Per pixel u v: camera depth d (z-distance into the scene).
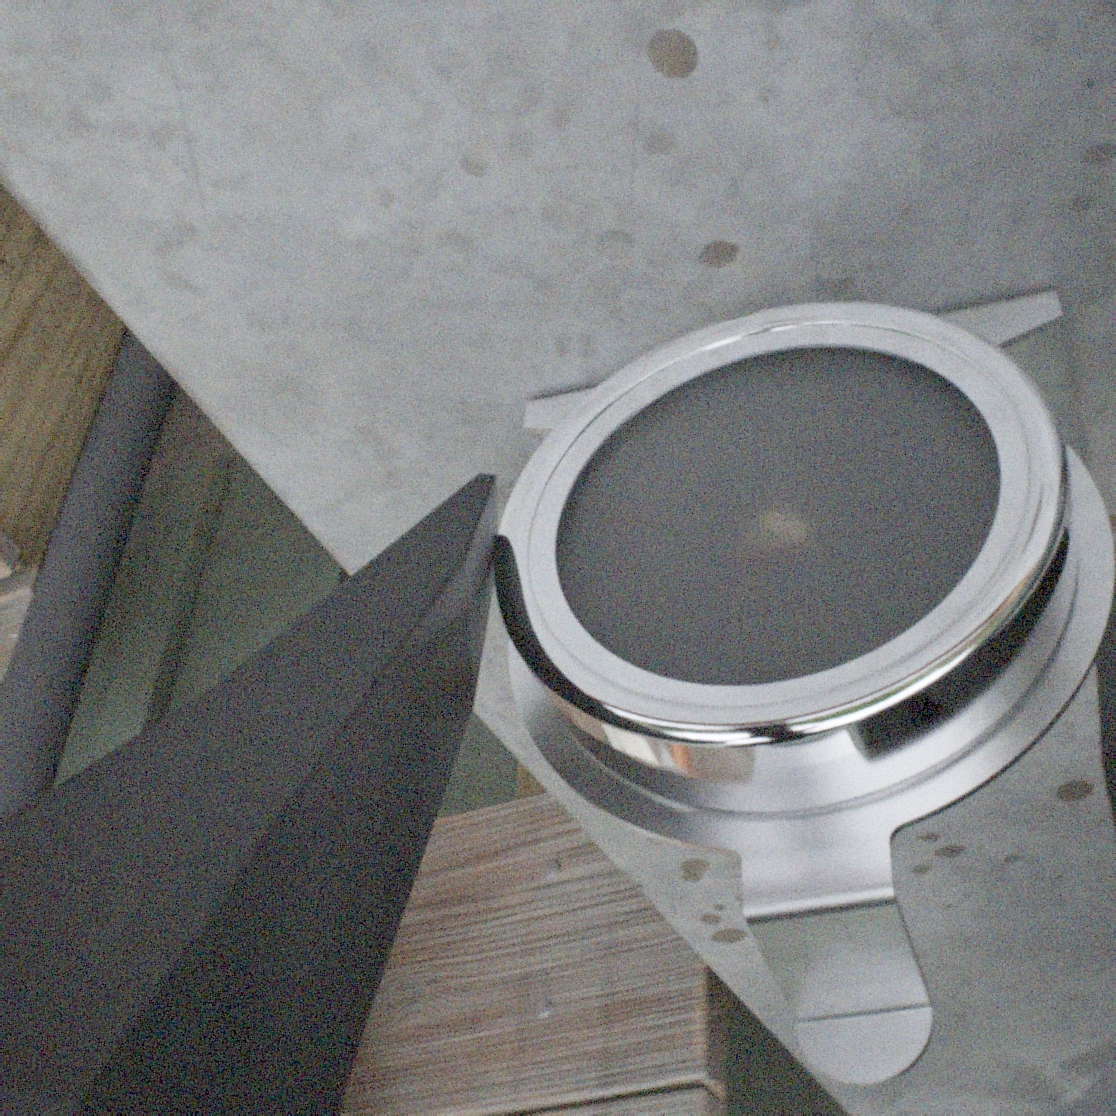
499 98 0.144
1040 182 0.147
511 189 0.151
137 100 0.146
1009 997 0.268
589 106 0.144
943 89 0.141
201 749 0.097
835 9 0.135
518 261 0.158
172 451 1.251
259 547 1.135
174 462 1.238
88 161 0.151
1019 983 0.264
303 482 0.182
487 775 0.862
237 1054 0.091
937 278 0.156
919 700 0.116
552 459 0.145
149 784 0.093
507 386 0.170
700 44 0.139
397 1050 0.604
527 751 0.219
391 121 0.146
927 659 0.117
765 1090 0.685
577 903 0.609
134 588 1.180
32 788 0.762
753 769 0.120
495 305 0.162
